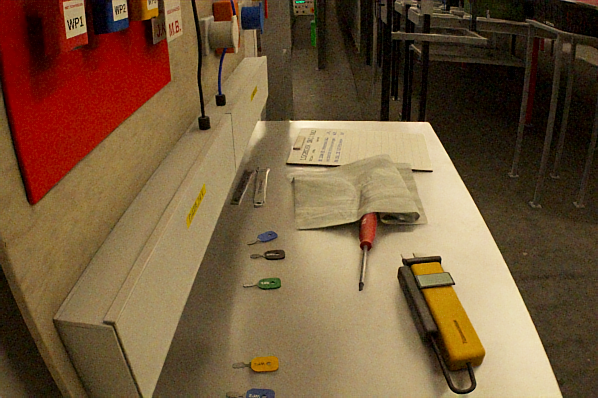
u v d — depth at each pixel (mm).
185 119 689
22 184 293
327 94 4741
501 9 3005
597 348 1539
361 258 699
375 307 600
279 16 1297
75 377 353
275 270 679
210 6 809
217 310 603
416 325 565
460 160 3213
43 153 311
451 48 3506
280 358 526
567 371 1469
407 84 3840
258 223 797
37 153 303
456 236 740
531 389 449
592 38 2072
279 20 1303
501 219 2485
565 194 2718
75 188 372
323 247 728
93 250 404
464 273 652
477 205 2636
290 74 1711
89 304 344
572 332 1649
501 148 3408
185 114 688
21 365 375
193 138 659
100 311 337
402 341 541
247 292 636
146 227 447
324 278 659
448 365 490
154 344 400
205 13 777
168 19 495
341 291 632
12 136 278
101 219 421
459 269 662
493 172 3029
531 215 2507
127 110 463
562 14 2076
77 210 375
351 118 4047
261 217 815
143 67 500
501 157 3254
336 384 488
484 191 2788
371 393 473
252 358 527
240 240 752
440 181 919
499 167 3099
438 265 631
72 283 363
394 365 508
